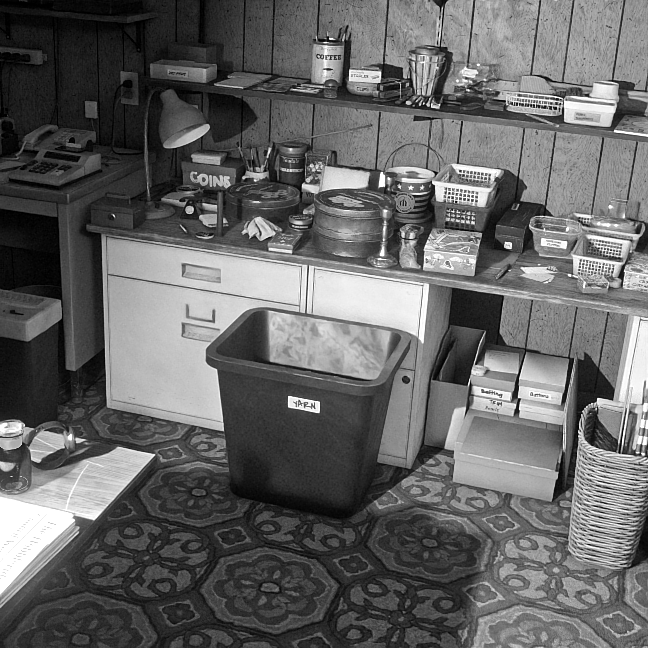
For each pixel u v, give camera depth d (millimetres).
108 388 3395
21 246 3945
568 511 2990
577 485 2714
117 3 3298
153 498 2937
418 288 2944
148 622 2440
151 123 3666
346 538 2807
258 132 3559
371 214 2944
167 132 3010
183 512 2880
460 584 2643
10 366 3109
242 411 2820
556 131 2943
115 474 1660
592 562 2731
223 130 3595
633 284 2855
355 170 3349
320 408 2737
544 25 3155
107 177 3341
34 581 1395
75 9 3300
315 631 2444
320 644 2403
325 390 2707
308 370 3090
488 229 3318
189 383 3293
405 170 3429
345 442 2762
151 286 3205
